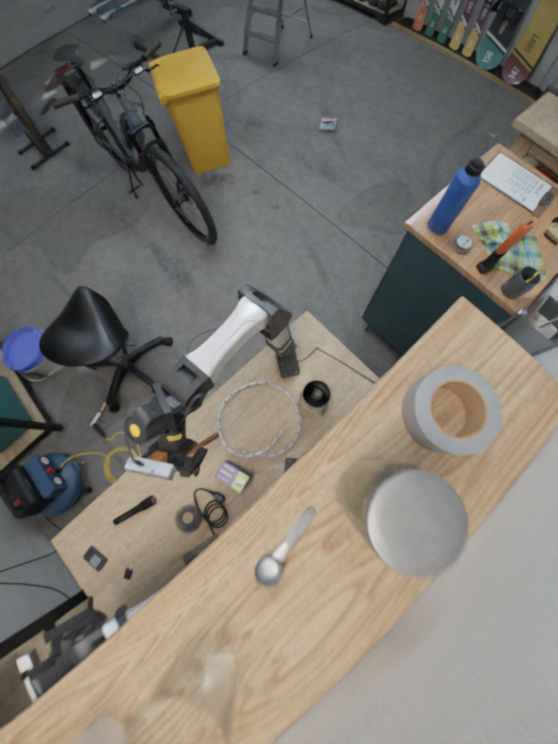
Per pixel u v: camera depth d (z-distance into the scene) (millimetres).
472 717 203
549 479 354
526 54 2370
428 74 2683
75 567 875
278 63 2768
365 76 2683
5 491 1434
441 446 371
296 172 2375
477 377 392
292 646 359
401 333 1681
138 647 362
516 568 292
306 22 2731
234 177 2380
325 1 3096
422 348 455
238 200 2317
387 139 2450
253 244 2206
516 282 947
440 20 2773
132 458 490
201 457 627
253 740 330
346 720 289
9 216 2377
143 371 1980
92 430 1889
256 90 2662
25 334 1817
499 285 1026
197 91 1780
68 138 2595
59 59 1486
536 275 936
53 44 3095
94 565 859
